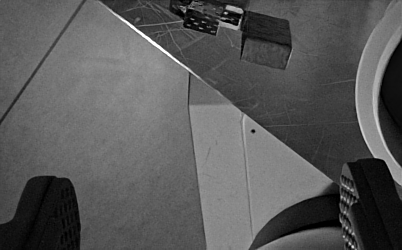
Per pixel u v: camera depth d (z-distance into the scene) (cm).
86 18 131.9
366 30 37.2
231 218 129.3
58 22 133.3
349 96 39.1
